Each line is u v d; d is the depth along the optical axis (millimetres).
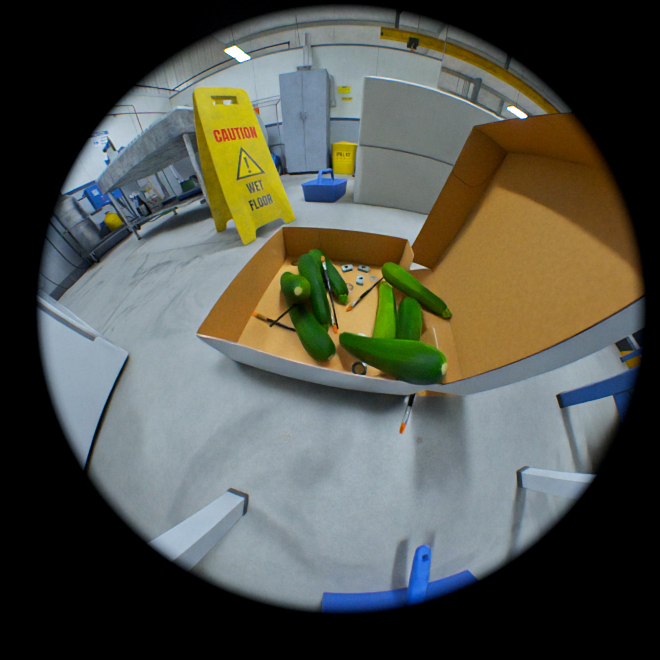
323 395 235
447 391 195
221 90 169
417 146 541
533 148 75
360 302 358
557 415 149
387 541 86
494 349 175
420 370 129
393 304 305
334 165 2148
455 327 279
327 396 234
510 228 162
